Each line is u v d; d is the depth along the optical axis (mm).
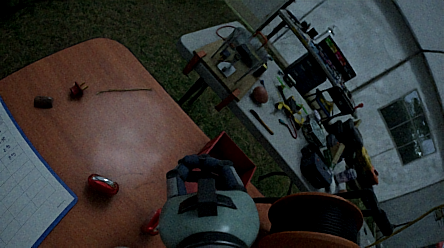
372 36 2395
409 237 2734
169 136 489
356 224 398
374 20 2254
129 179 382
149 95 498
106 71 439
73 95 363
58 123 323
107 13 1388
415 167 3088
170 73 1565
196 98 1537
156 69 1510
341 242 312
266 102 814
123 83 460
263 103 853
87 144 350
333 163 1034
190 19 2123
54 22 1031
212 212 139
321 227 355
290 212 421
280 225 416
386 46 2364
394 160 3267
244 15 3099
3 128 236
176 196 171
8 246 177
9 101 259
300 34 2222
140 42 1510
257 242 521
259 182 1734
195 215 141
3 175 215
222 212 144
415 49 2135
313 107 3509
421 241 2455
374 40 2410
